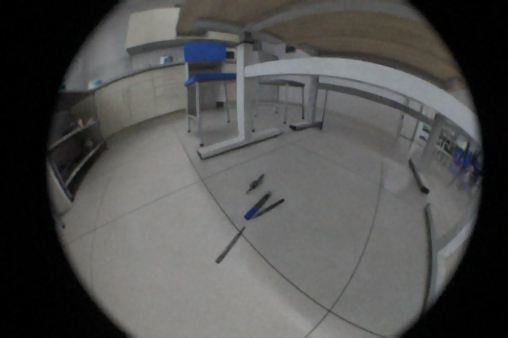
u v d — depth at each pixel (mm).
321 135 1028
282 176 539
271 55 1232
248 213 364
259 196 440
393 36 156
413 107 1393
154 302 103
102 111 639
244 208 393
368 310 96
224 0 179
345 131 1242
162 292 135
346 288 168
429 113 1925
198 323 101
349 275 195
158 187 434
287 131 1054
